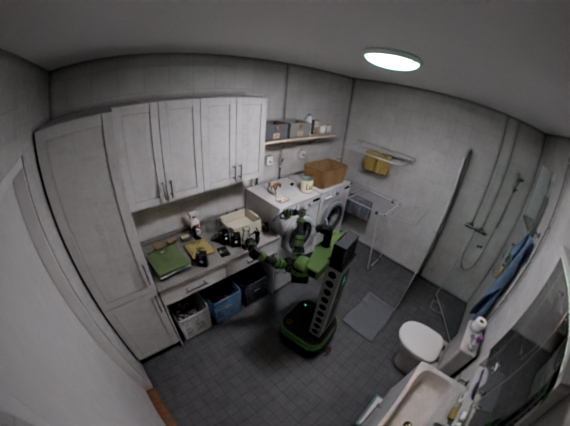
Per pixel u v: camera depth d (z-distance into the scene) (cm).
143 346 158.5
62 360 45.4
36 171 67.1
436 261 285.4
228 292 255.5
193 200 211.3
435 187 263.4
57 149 75.6
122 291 130.1
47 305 56.4
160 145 138.8
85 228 100.2
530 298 86.0
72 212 92.0
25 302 37.8
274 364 192.0
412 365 169.4
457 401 86.6
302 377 181.8
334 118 306.2
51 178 77.2
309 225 255.7
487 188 211.2
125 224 117.2
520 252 124.0
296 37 98.2
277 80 217.4
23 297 37.7
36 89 59.5
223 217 225.1
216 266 180.2
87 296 104.3
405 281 299.9
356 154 337.5
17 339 20.8
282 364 192.6
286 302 260.8
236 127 174.2
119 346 123.3
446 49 63.3
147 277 135.8
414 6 37.9
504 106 132.8
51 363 35.5
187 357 185.5
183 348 193.1
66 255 91.3
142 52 121.1
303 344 191.8
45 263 68.6
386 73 182.4
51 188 78.7
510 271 130.5
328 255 157.4
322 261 151.5
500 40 32.2
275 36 99.1
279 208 214.5
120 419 58.6
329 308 170.8
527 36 18.8
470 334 136.6
